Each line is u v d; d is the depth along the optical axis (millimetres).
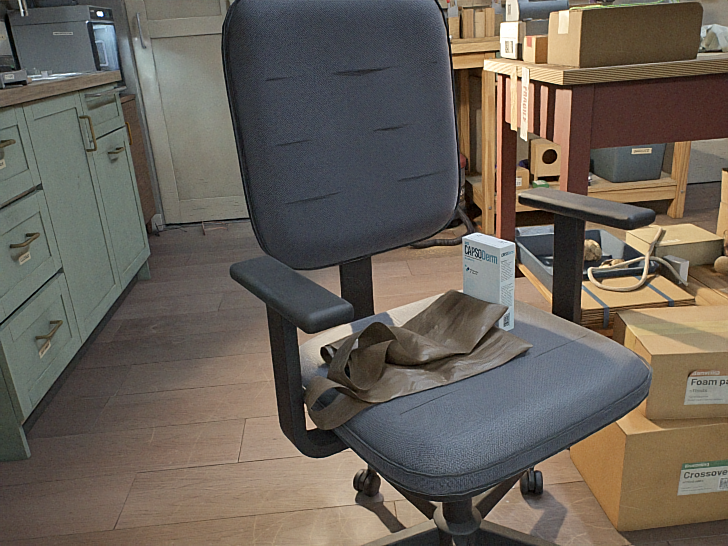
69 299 1901
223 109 3424
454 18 2831
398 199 1149
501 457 785
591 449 1339
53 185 1872
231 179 3559
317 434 954
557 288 1170
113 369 2038
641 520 1246
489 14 2771
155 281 2782
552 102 1373
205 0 3230
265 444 1605
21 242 1649
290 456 1552
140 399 1853
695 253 1738
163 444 1634
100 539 1331
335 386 852
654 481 1214
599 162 3201
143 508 1413
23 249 1657
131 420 1751
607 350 967
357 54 1059
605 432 1260
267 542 1291
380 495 1400
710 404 1190
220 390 1870
